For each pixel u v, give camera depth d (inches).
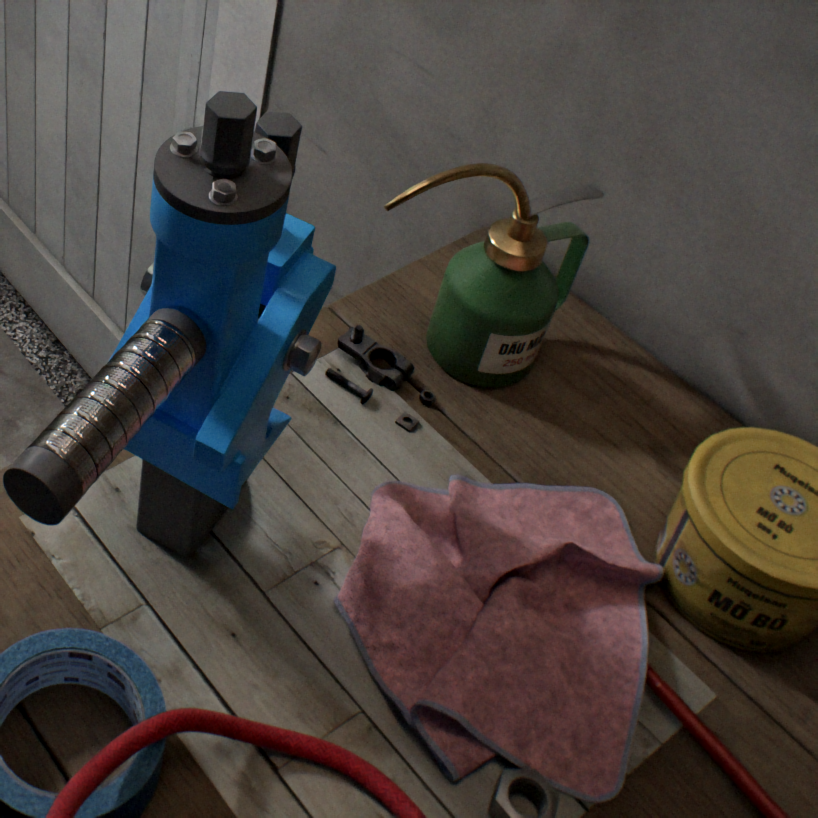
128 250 67.40
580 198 31.97
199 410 25.50
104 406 21.82
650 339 35.60
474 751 25.79
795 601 26.80
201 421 25.68
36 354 78.48
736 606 27.62
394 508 29.71
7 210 79.02
